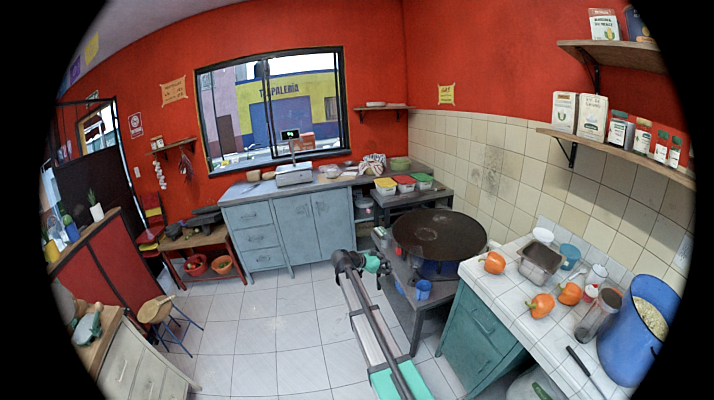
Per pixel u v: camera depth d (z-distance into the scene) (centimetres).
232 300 161.2
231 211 151.5
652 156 29.6
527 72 78.9
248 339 126.7
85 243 56.0
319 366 112.7
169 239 149.7
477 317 74.1
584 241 63.7
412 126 214.0
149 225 164.4
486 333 68.2
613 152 35.8
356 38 172.6
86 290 47.3
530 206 97.2
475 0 88.4
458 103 139.6
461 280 84.5
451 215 139.8
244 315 147.6
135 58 102.6
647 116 28.1
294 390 95.0
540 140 83.8
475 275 72.7
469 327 79.5
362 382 102.5
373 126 213.3
